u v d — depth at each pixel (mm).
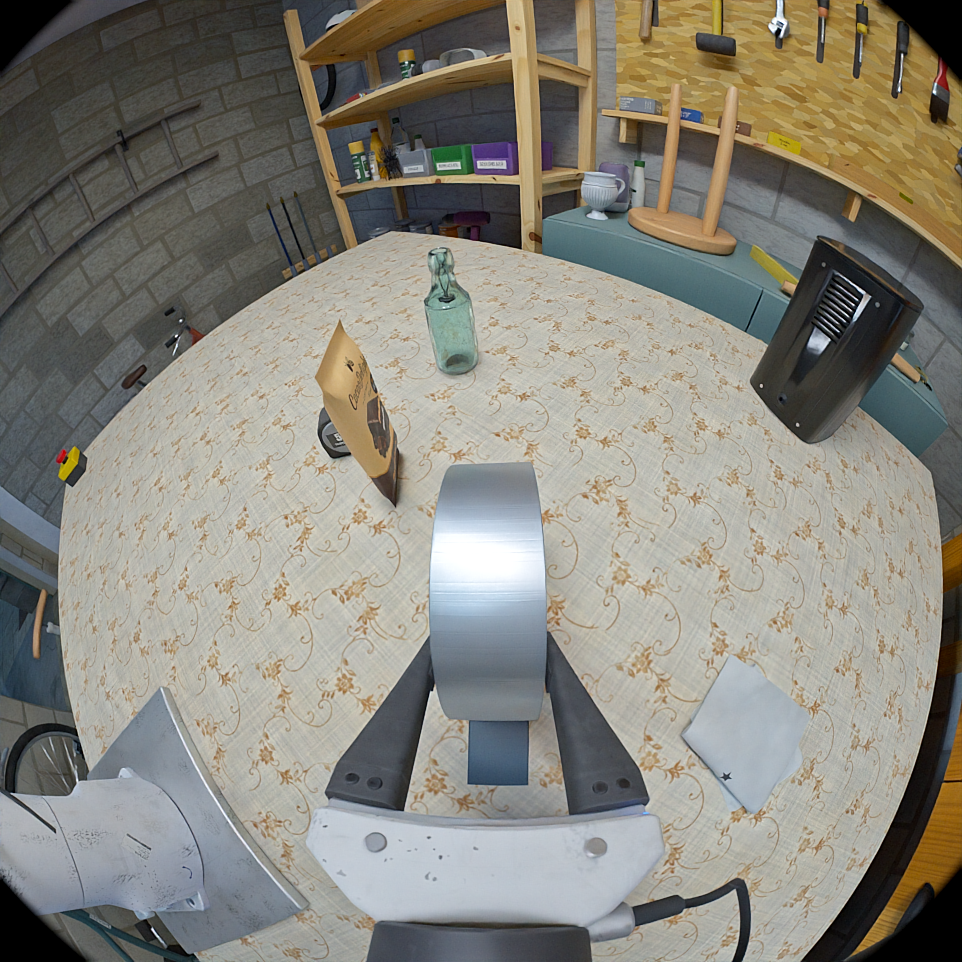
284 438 417
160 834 97
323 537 327
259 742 208
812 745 144
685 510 304
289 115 1056
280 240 1564
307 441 408
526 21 284
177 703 220
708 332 476
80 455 468
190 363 623
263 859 130
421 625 271
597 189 609
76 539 357
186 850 104
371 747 83
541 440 370
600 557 289
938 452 422
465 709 134
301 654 259
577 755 81
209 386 536
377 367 479
